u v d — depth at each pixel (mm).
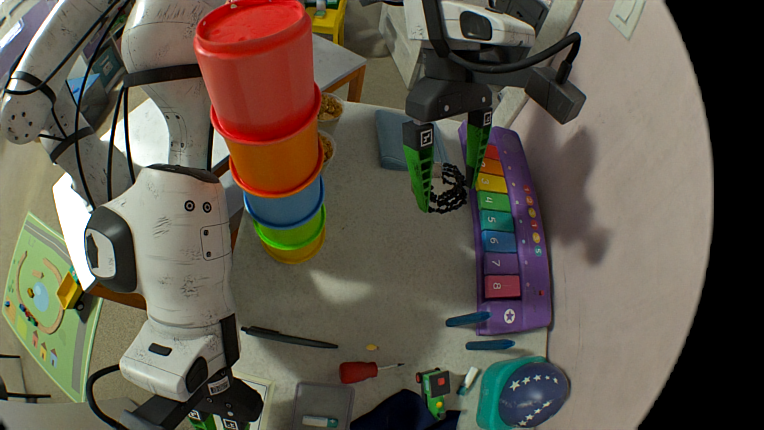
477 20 157
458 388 311
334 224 440
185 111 276
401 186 478
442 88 226
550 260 407
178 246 183
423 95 238
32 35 1912
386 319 370
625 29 153
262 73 128
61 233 1122
